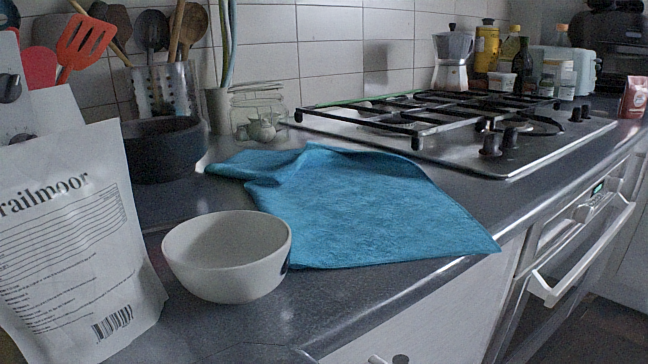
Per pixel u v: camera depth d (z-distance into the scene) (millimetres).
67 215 190
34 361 186
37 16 521
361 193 457
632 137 712
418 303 351
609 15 1142
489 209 414
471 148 608
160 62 672
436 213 402
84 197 200
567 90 1027
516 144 595
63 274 185
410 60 1105
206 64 744
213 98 720
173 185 506
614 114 934
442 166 551
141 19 619
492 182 489
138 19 614
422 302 356
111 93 650
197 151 511
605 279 1364
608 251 1174
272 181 486
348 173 522
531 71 1105
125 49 635
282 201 436
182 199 461
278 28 810
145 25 630
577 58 1096
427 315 376
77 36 498
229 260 312
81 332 197
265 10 773
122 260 221
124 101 672
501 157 562
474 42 1274
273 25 799
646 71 1241
